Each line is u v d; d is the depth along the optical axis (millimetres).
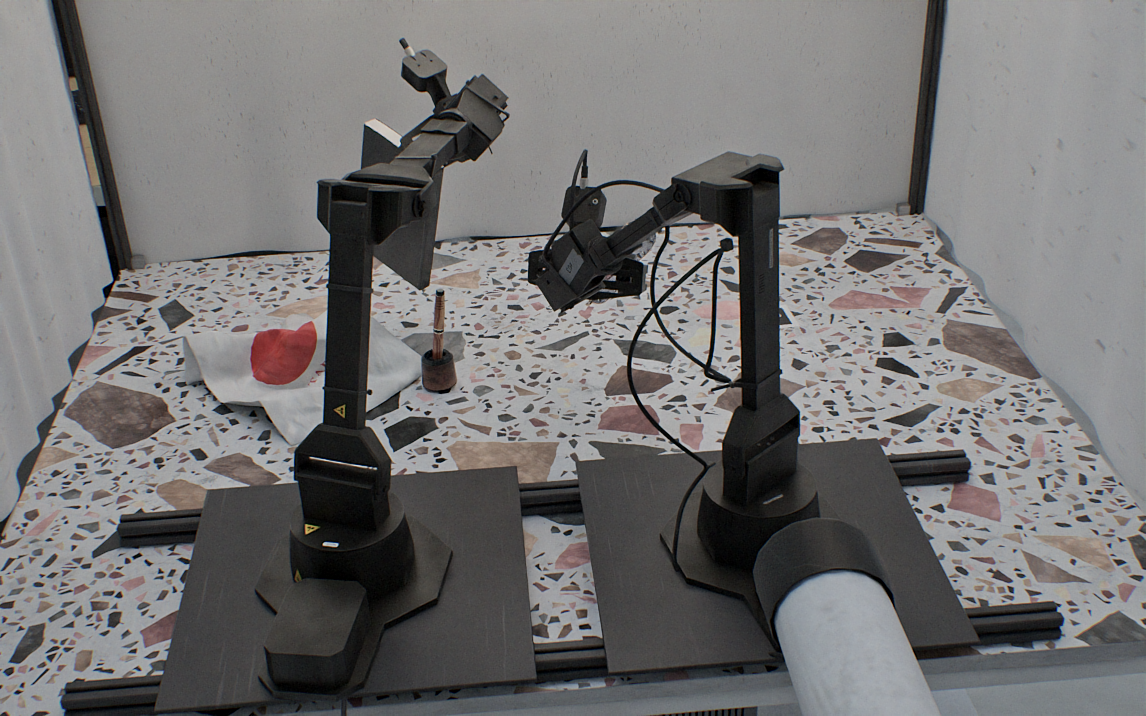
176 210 2288
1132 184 1636
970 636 1408
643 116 2282
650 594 1484
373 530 1467
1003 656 1439
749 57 2227
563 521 1662
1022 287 2003
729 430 1450
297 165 2266
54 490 1762
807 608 316
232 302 2193
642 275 1697
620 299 2149
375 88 2207
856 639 302
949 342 1993
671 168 2330
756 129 2293
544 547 1620
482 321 2105
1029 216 1953
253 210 2316
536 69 2215
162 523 1641
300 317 2055
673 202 1362
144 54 2150
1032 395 1862
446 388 1927
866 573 324
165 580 1596
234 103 2216
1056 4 1805
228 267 2304
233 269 2296
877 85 2279
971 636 1407
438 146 1549
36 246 1951
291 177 2276
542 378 1952
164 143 2227
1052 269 1851
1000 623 1432
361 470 1463
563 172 2313
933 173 2318
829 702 292
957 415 1827
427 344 2050
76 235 2121
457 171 2306
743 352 1420
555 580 1567
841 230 2331
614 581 1506
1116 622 1469
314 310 2158
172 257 2328
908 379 1910
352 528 1472
